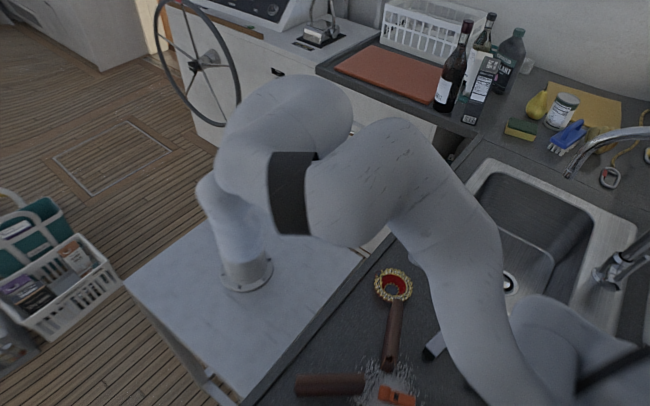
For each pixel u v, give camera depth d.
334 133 0.393
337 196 0.283
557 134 1.118
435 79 1.399
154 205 2.134
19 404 1.397
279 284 0.837
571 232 1.006
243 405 0.589
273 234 0.937
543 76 1.496
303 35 1.663
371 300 0.747
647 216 0.951
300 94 0.399
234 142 0.342
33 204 1.687
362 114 1.415
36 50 3.470
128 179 2.275
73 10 2.841
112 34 3.144
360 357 0.667
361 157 0.295
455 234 0.322
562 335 0.347
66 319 1.558
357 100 1.391
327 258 0.892
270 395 0.616
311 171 0.292
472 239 0.323
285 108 0.377
